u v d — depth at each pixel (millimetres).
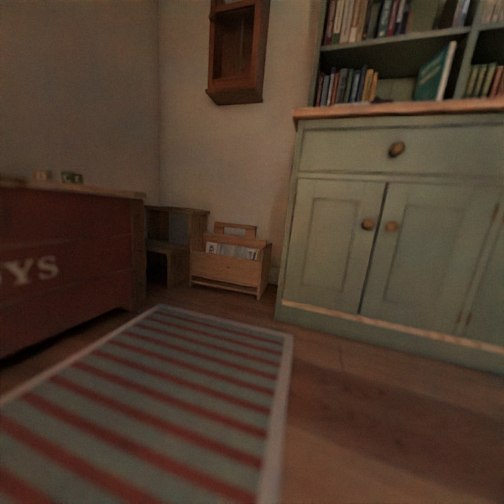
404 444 421
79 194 577
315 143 687
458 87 701
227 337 705
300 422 445
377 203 663
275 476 347
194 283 1148
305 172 714
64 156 890
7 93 709
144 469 339
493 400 552
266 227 1245
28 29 733
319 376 578
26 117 762
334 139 668
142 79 1187
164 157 1379
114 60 1026
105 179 1071
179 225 1438
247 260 997
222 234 1135
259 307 956
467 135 566
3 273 457
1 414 401
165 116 1323
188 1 1150
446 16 762
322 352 681
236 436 402
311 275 780
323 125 671
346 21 793
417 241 654
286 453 385
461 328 653
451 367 667
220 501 311
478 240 600
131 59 1107
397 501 333
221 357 609
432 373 632
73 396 451
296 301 809
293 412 466
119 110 1087
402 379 596
